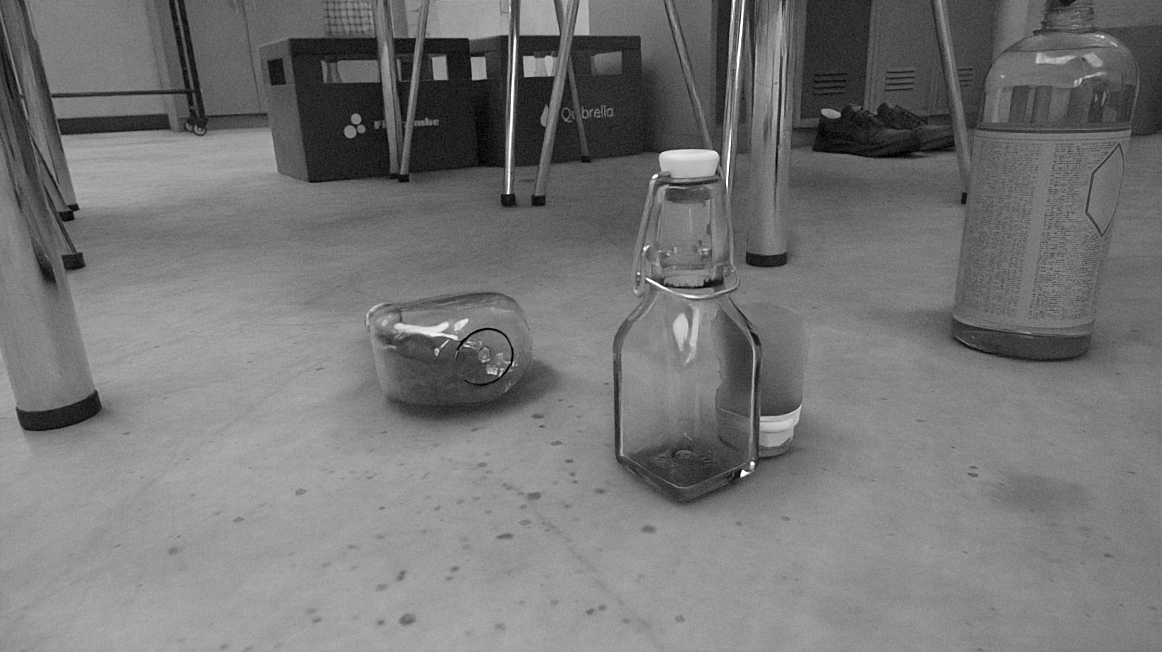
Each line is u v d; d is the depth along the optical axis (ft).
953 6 7.157
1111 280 2.170
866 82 6.729
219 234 3.394
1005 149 1.515
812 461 1.217
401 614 0.897
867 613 0.871
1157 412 1.343
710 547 1.004
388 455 1.288
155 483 1.223
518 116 5.650
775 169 2.368
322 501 1.151
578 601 0.909
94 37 13.706
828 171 4.808
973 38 7.456
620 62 6.598
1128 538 0.991
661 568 0.964
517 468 1.229
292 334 1.952
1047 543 0.986
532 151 5.787
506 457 1.266
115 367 1.758
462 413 1.443
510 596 0.922
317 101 5.098
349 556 1.013
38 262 1.368
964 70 7.501
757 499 1.113
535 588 0.935
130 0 13.869
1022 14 7.691
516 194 4.297
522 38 5.516
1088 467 1.169
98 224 3.786
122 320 2.130
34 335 1.384
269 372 1.692
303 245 3.082
